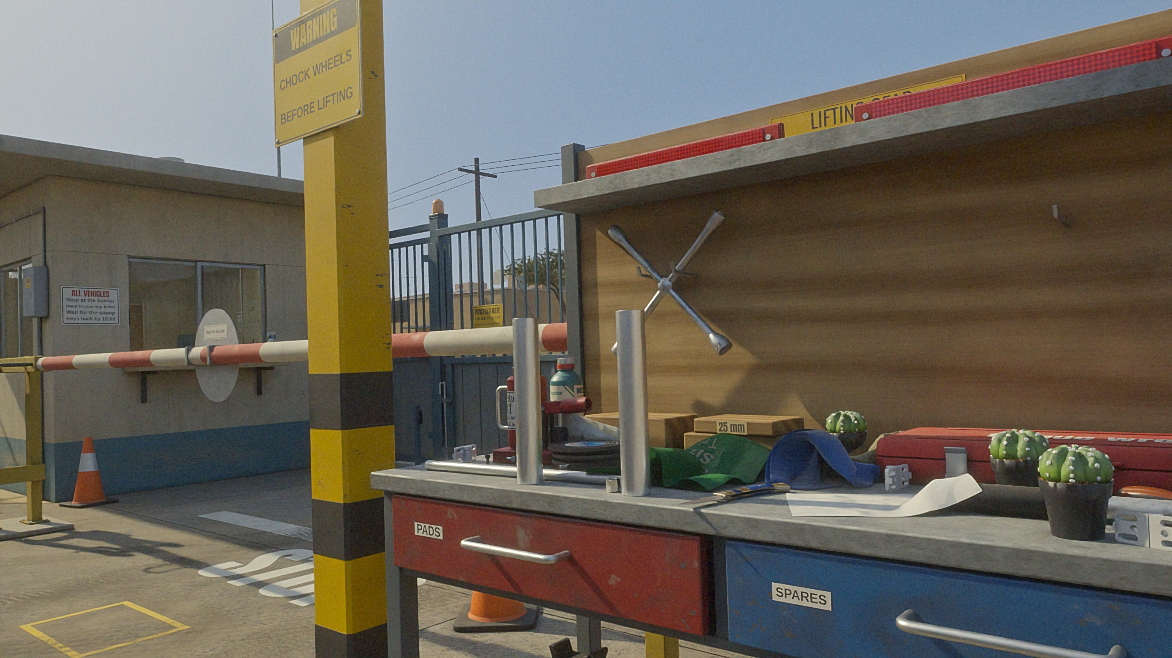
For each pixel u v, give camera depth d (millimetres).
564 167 1836
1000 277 1271
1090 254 1194
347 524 1525
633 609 1074
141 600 3546
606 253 1773
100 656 2869
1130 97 1064
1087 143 1196
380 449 1584
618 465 1348
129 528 5158
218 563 4166
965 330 1304
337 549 1537
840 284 1436
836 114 1440
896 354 1374
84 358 4298
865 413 1408
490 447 6788
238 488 6689
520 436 1243
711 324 1604
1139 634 719
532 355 1244
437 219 7327
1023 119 1153
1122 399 1169
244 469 7393
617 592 1091
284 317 7751
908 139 1245
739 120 1563
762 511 977
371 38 1607
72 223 6419
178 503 6047
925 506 926
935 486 944
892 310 1378
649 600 1057
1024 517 897
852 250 1422
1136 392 1158
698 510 1006
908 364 1362
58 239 6341
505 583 1227
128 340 6695
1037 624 770
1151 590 710
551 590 1167
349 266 1548
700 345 1621
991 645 757
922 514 930
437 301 7138
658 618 1048
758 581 957
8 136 5644
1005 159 1266
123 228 6701
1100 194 1186
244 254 7476
